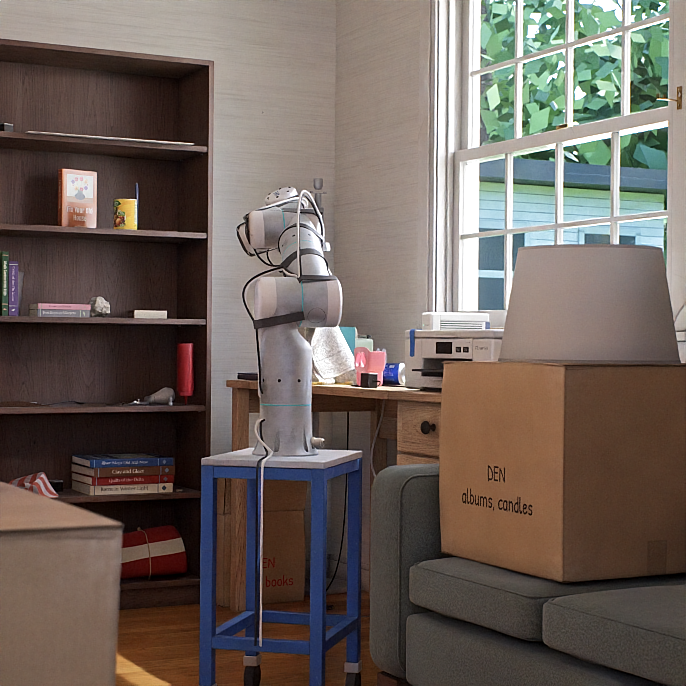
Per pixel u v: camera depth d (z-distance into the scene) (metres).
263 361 3.497
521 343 3.014
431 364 3.859
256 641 3.318
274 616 3.701
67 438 5.017
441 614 3.099
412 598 3.143
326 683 3.816
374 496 3.279
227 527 4.901
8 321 4.644
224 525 4.898
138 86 5.127
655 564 2.908
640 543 2.891
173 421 5.194
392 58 5.134
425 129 4.894
